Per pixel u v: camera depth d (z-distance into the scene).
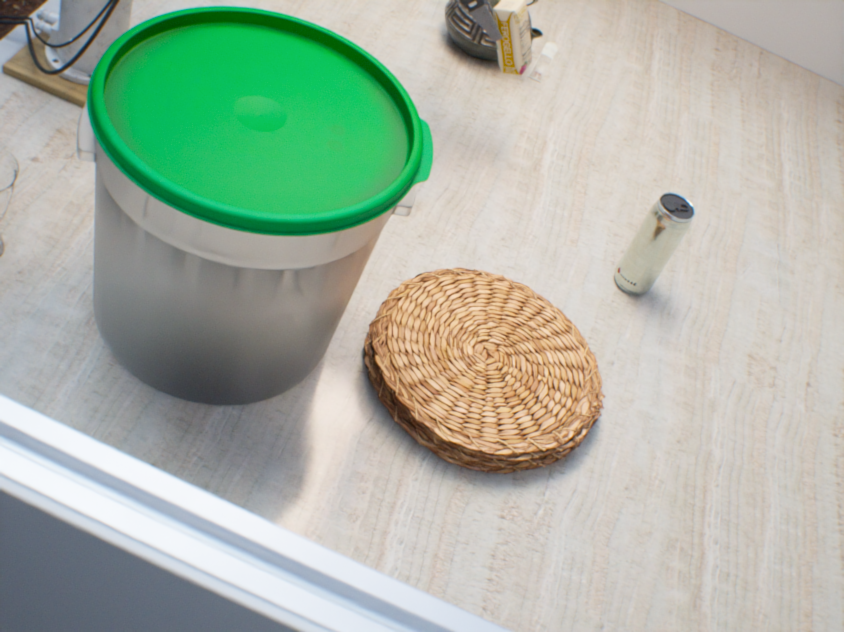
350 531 1.193
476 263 1.515
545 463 1.319
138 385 1.238
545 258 1.560
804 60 2.124
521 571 1.219
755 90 2.023
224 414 1.245
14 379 1.198
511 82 1.817
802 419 1.495
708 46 2.080
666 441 1.401
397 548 1.195
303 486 1.213
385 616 0.530
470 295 1.405
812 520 1.382
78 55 1.376
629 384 1.448
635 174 1.747
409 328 1.343
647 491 1.340
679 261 1.638
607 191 1.699
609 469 1.346
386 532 1.204
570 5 2.033
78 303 1.288
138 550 0.507
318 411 1.284
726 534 1.330
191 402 1.243
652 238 1.483
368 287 1.432
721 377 1.504
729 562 1.304
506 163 1.674
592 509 1.300
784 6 2.066
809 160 1.921
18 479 0.512
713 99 1.960
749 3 2.085
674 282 1.604
